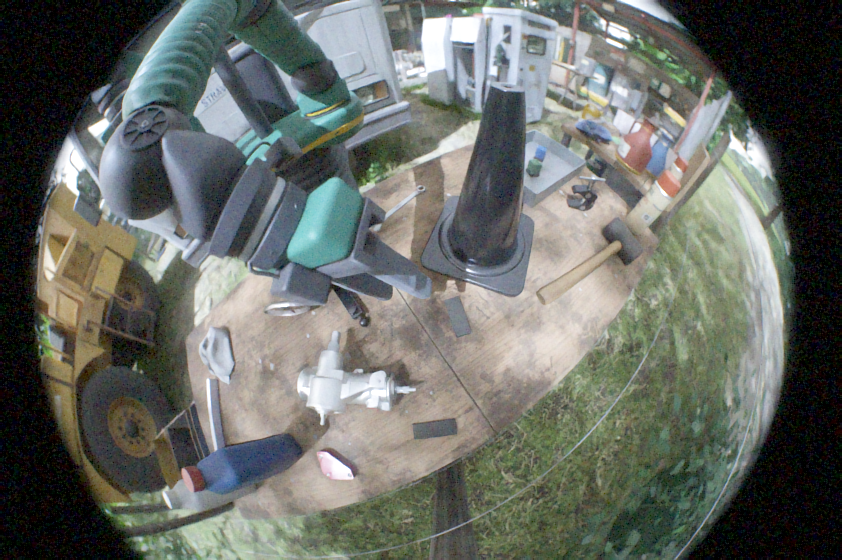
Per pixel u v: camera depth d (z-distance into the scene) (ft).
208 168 0.200
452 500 1.049
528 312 1.171
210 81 1.294
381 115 3.995
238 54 0.623
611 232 1.133
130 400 2.081
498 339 1.145
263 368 1.271
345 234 0.371
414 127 6.844
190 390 4.201
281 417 1.128
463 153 1.766
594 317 1.080
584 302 1.127
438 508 1.000
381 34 2.220
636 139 1.165
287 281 0.397
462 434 0.985
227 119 2.189
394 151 5.946
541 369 1.042
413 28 14.726
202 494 0.464
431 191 1.612
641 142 1.128
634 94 1.532
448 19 3.335
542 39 2.701
